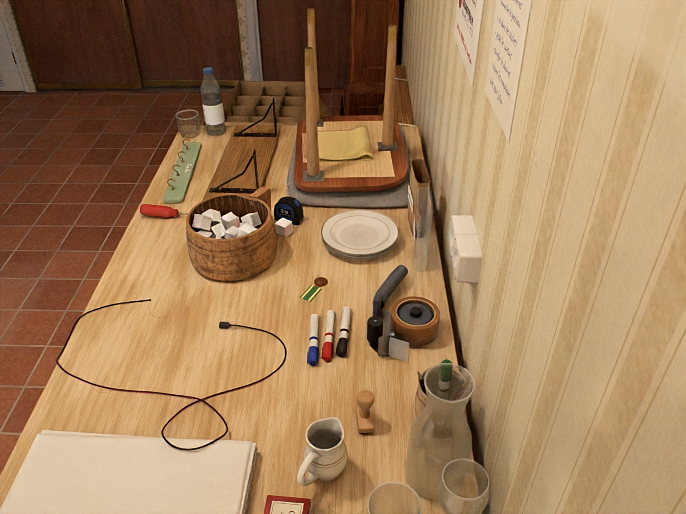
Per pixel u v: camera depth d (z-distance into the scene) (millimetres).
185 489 956
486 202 1053
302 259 1470
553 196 693
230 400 1134
